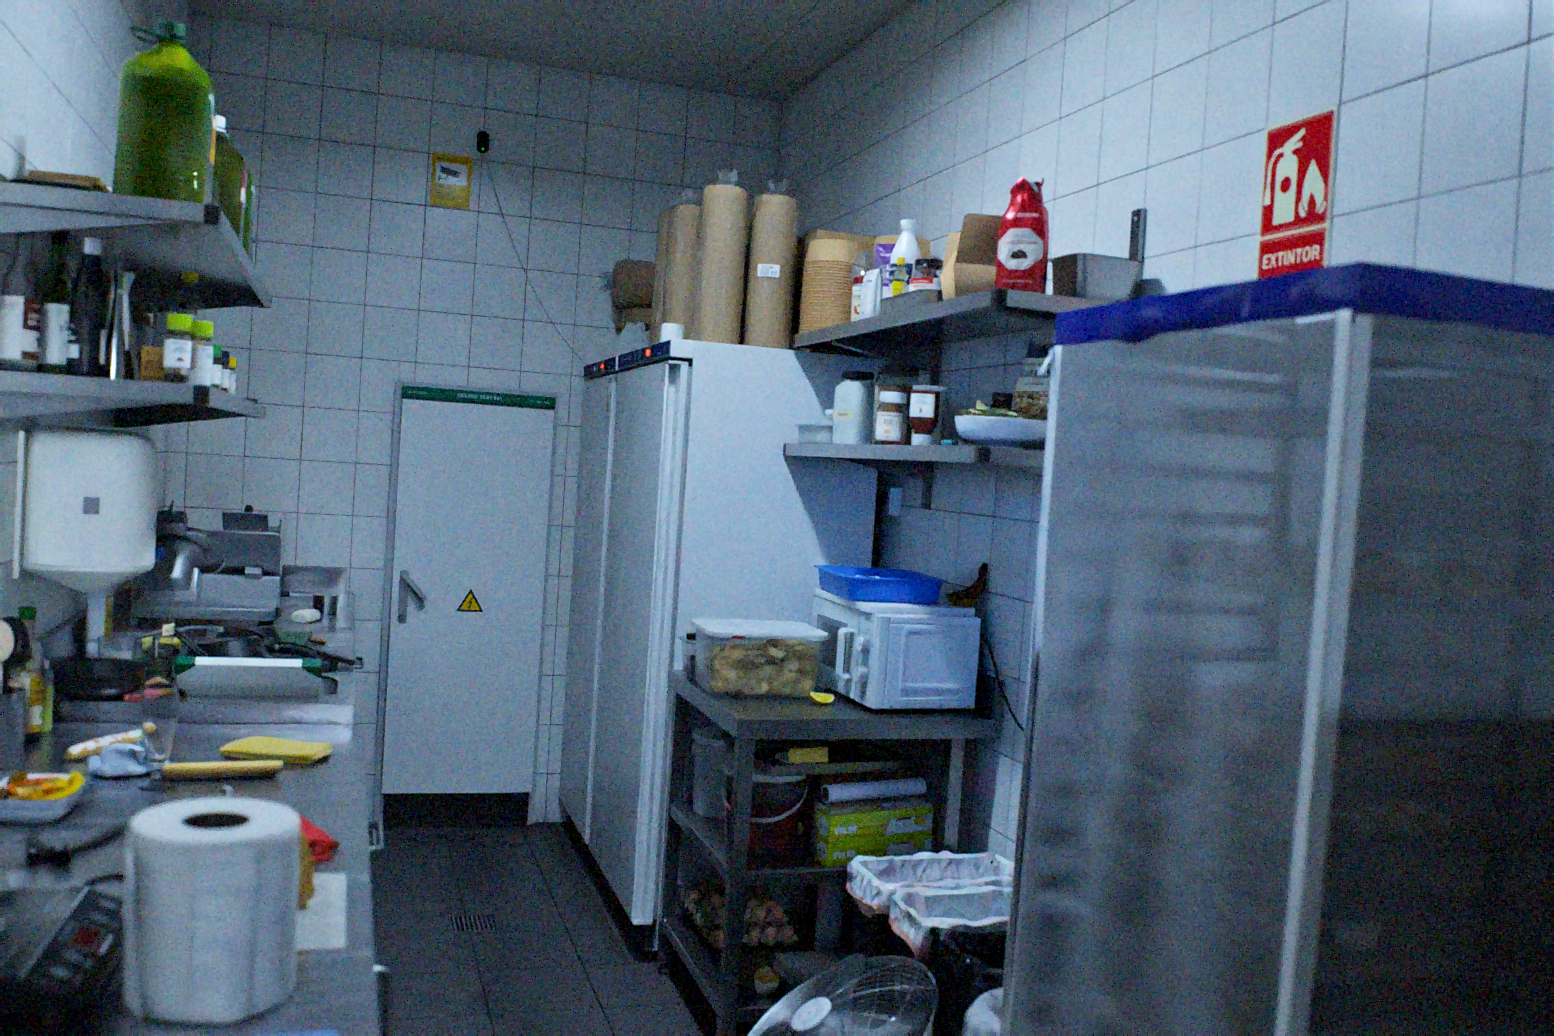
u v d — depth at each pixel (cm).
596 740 450.4
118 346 237.3
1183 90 272.5
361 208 489.5
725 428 381.8
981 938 269.7
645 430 400.7
